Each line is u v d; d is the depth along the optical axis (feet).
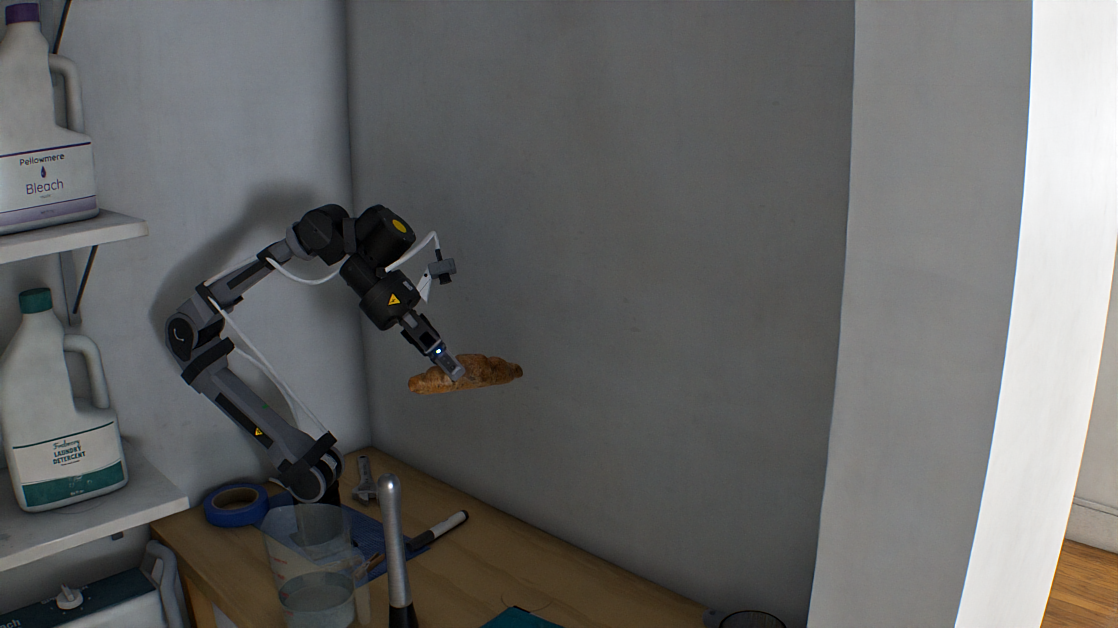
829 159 2.941
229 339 4.210
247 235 4.604
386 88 4.604
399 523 3.476
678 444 3.720
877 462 1.946
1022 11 1.487
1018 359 1.774
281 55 4.510
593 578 4.040
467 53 4.096
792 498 3.365
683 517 3.791
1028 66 1.508
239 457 4.829
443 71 4.247
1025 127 1.544
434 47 4.255
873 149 1.787
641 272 3.654
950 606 1.876
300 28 4.554
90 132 3.830
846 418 1.981
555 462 4.304
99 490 3.534
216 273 4.512
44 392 3.283
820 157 2.963
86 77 3.748
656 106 3.404
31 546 3.095
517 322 4.269
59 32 3.355
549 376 4.194
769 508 3.454
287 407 5.011
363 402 5.415
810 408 3.222
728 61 3.127
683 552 3.837
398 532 3.480
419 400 5.019
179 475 4.560
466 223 4.374
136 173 4.059
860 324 1.904
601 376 3.951
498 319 4.364
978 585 1.962
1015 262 1.623
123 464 3.633
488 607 3.808
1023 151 1.559
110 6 3.745
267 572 4.034
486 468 4.713
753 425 3.424
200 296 3.865
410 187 4.637
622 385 3.873
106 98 3.850
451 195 4.410
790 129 3.019
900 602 1.971
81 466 3.454
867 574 2.023
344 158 4.957
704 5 3.137
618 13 3.423
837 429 2.004
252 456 4.893
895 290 1.826
